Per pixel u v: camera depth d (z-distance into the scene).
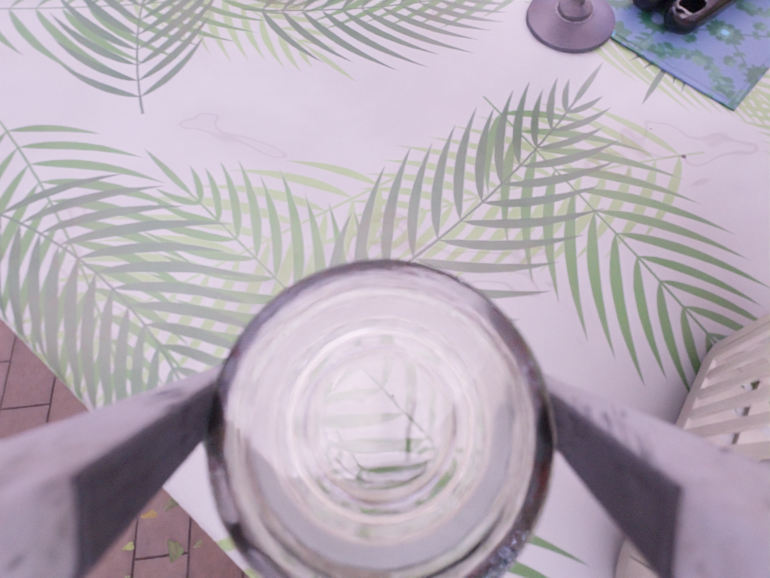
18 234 0.264
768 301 0.258
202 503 0.212
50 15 0.335
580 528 0.211
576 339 0.247
